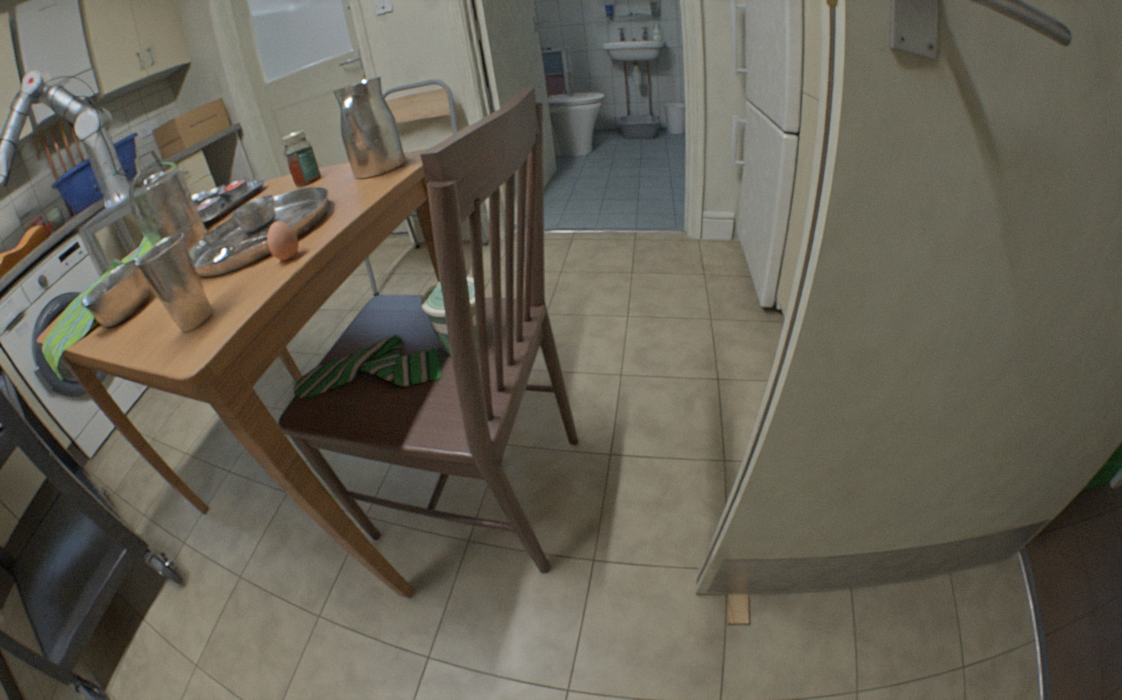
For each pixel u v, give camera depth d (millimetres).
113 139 1607
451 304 449
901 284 302
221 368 410
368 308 987
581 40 3301
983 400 347
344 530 666
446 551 964
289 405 758
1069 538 509
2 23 509
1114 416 276
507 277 651
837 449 445
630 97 3545
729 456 1061
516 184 2206
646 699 645
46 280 1042
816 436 438
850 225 287
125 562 735
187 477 1193
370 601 867
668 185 2524
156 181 601
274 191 924
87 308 469
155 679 623
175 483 972
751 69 1328
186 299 428
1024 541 523
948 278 283
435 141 1952
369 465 1193
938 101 203
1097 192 163
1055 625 373
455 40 1602
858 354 358
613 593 838
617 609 808
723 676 649
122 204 1145
